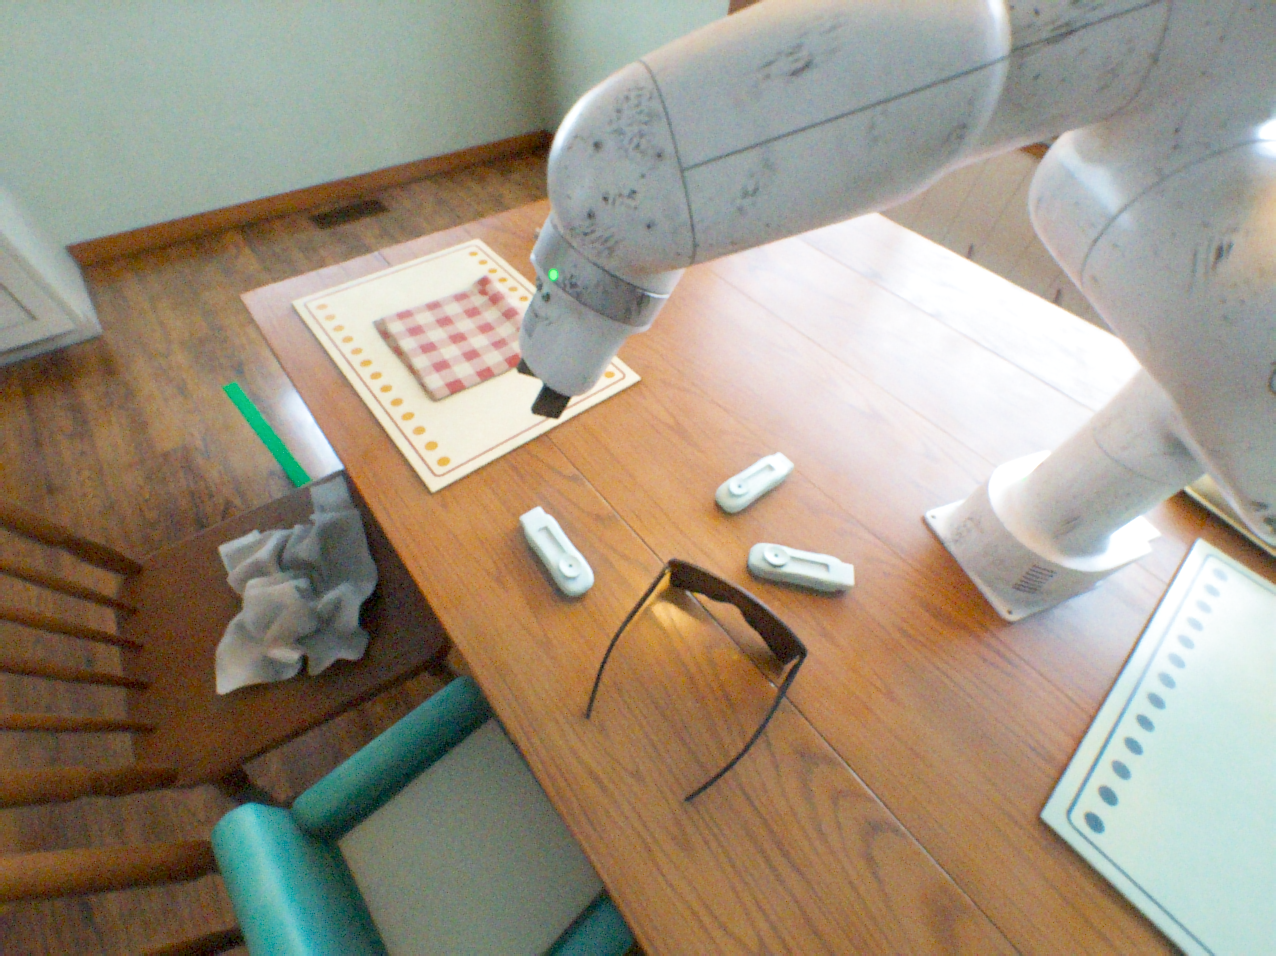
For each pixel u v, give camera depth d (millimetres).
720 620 492
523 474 578
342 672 733
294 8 1869
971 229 1434
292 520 869
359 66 2090
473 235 856
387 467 572
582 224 210
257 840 432
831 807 408
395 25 2078
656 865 379
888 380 708
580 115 198
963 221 1440
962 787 422
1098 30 188
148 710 690
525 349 307
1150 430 384
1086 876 391
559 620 483
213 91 1875
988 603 520
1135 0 183
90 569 1267
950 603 517
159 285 1915
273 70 1938
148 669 719
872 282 847
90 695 1105
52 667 598
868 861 389
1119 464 406
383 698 1136
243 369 1692
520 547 525
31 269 1488
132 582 790
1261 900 385
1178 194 214
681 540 541
